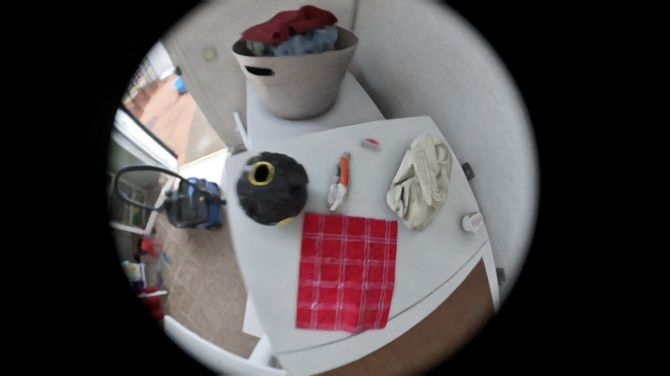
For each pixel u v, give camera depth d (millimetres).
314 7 299
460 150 438
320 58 336
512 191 256
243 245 260
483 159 349
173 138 1555
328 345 196
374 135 368
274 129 589
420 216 242
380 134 370
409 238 281
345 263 257
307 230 276
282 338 197
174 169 1308
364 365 173
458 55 287
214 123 1078
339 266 255
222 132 1204
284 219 216
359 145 353
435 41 334
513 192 252
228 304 969
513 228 253
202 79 710
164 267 980
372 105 675
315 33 374
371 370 167
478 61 235
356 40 410
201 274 1035
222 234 1200
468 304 213
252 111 624
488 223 357
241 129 777
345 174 310
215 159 1456
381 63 671
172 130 1608
